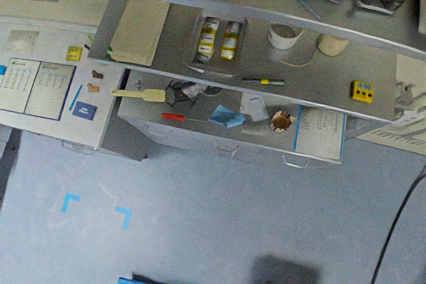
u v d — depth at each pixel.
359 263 1.942
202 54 0.853
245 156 1.627
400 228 1.989
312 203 2.025
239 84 0.840
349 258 1.950
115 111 1.307
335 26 0.460
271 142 1.194
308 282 1.919
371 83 0.844
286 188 2.045
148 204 2.018
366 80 0.846
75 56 1.278
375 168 2.076
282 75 0.846
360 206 2.021
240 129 1.204
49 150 2.089
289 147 1.190
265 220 2.001
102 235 1.973
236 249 1.962
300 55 0.860
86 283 1.905
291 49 0.863
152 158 2.082
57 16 1.224
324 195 2.036
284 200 2.029
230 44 0.858
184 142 1.618
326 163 1.260
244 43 0.828
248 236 1.979
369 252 1.957
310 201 2.028
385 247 1.941
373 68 0.854
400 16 0.466
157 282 1.915
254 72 0.848
